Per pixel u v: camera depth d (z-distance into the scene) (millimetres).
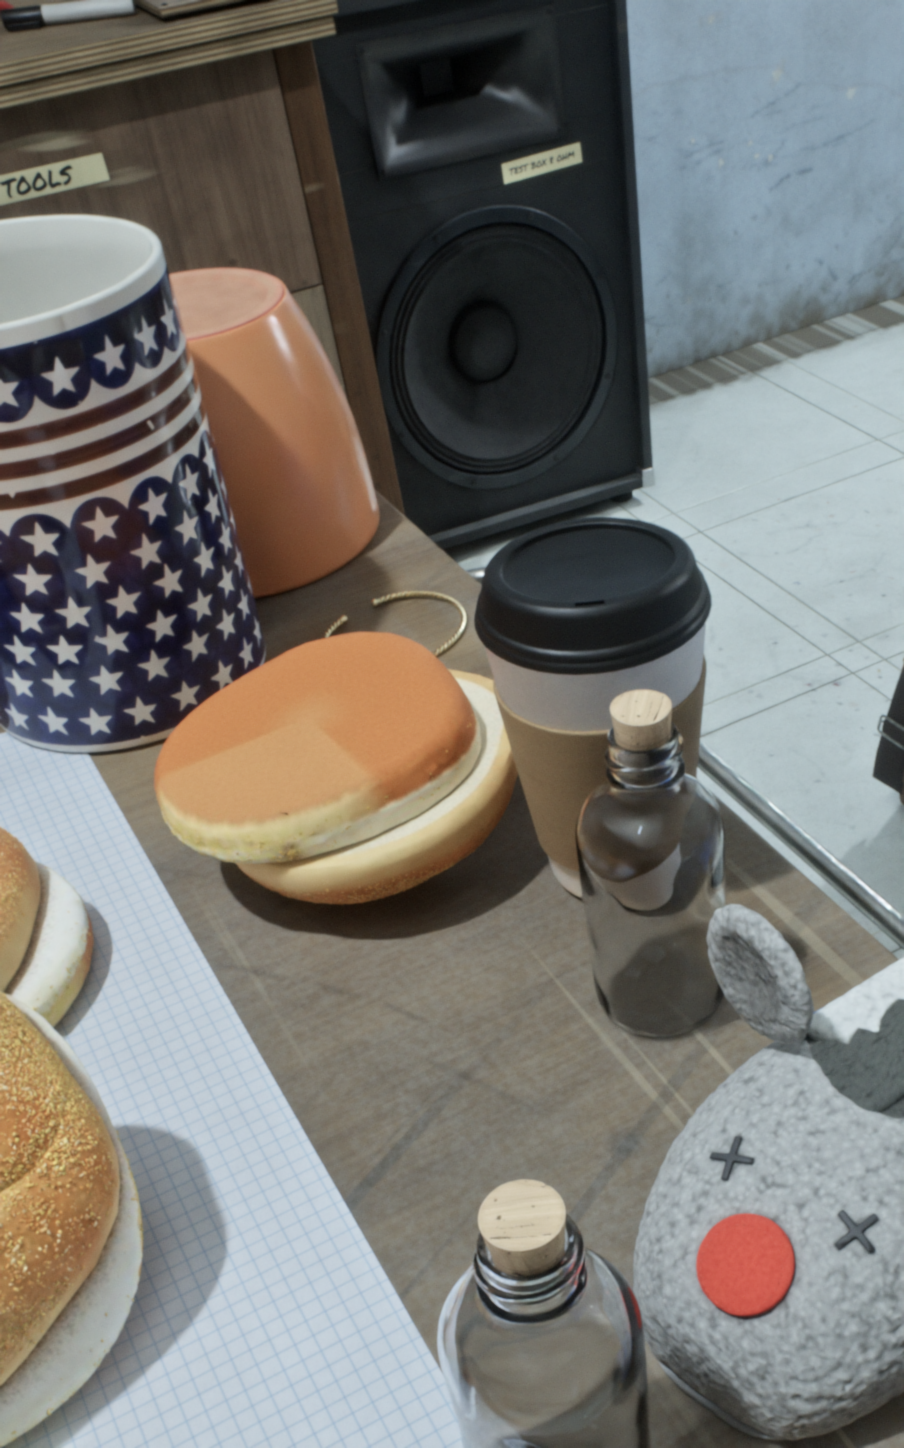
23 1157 305
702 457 2522
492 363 2198
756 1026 321
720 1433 316
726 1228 297
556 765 393
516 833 470
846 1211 292
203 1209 371
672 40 2404
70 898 439
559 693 371
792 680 2011
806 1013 302
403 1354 335
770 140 2605
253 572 584
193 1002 426
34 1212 304
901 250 2897
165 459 467
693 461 2514
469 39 1863
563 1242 239
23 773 517
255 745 434
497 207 2005
